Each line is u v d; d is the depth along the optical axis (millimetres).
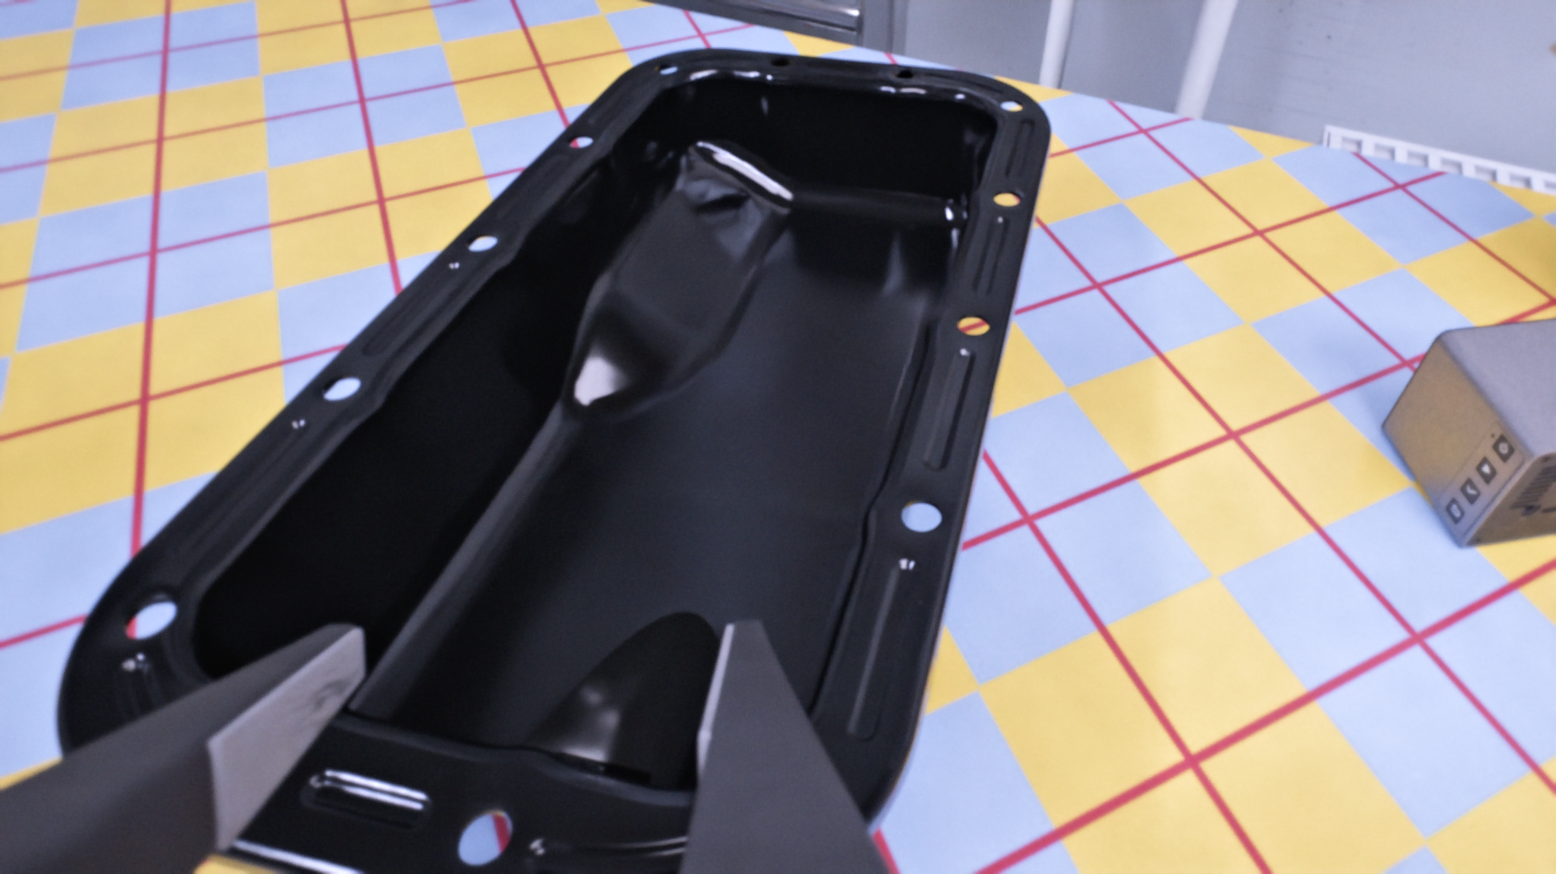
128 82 466
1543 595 299
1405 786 257
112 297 365
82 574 285
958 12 722
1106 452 332
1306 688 275
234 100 459
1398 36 626
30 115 444
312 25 510
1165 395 351
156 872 97
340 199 411
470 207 411
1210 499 320
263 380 340
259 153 431
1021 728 264
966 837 244
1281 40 653
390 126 449
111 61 479
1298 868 242
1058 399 348
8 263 376
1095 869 240
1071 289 389
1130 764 258
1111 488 321
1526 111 629
